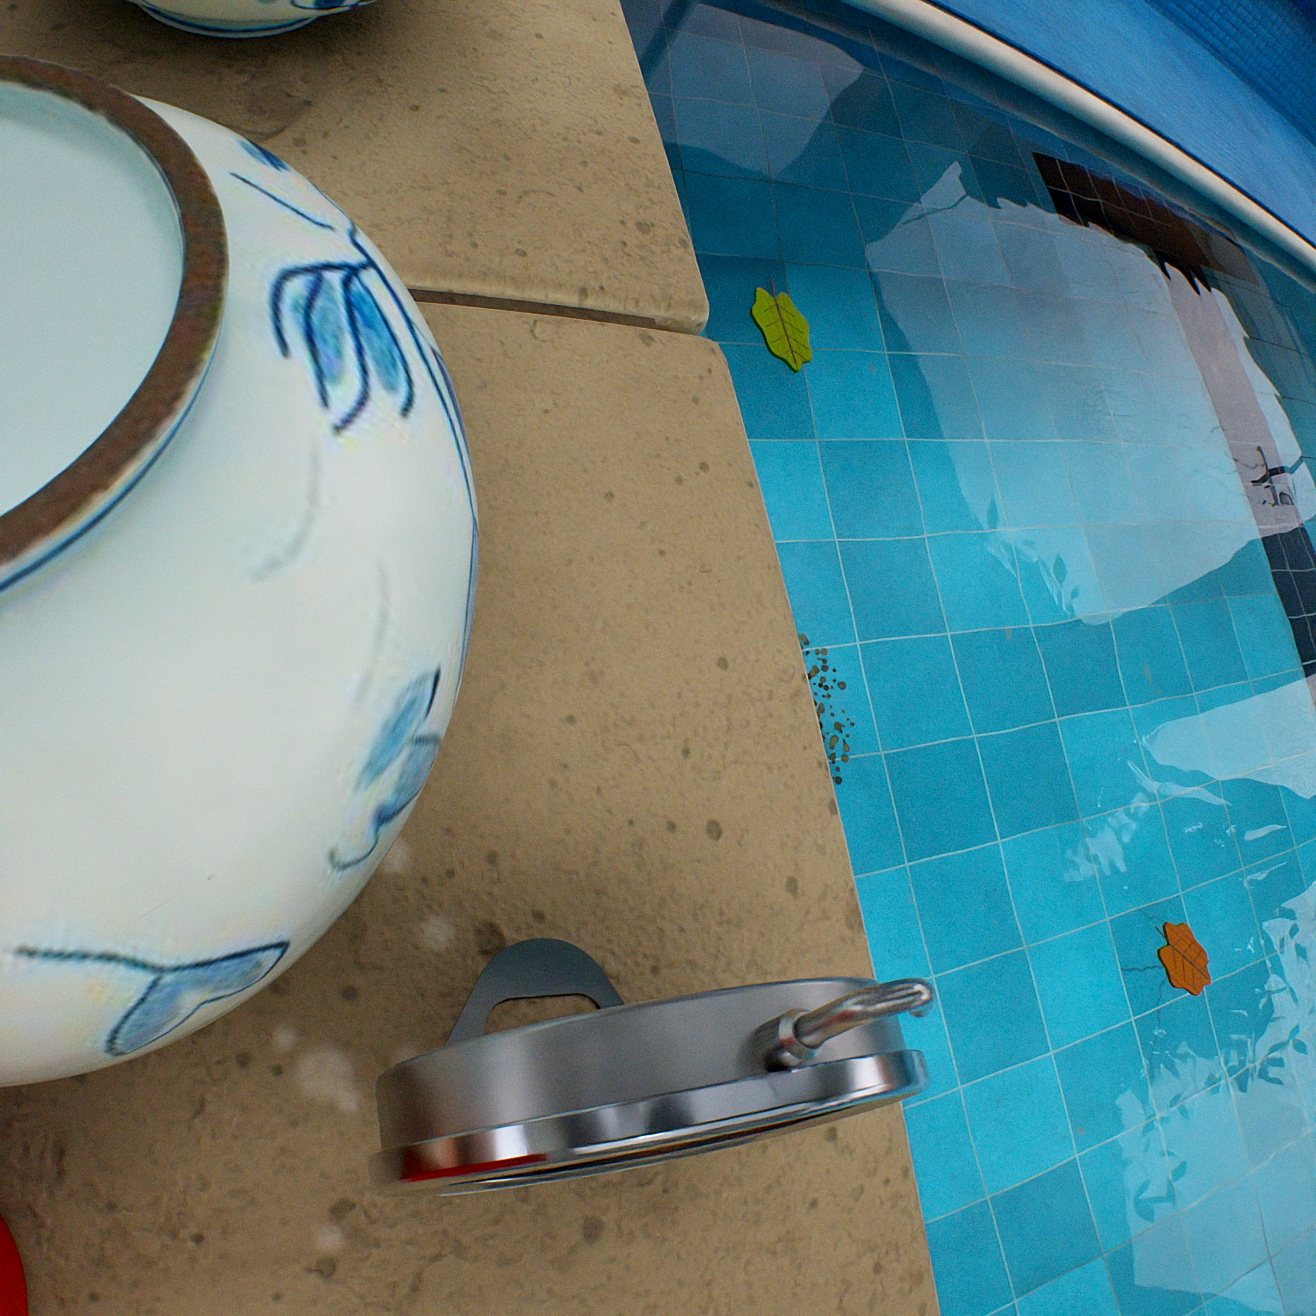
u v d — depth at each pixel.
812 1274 0.158
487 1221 0.137
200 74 0.189
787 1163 0.164
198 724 0.068
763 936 0.180
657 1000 0.088
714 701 0.193
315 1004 0.138
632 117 0.255
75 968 0.063
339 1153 0.131
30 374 0.060
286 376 0.077
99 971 0.065
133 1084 0.120
